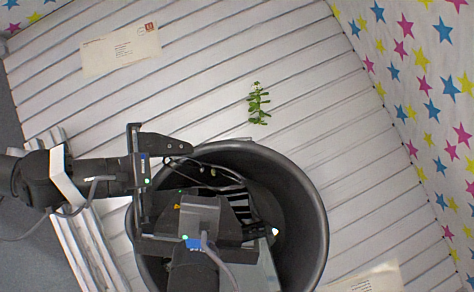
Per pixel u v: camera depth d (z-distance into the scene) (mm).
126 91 915
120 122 905
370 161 906
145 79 920
